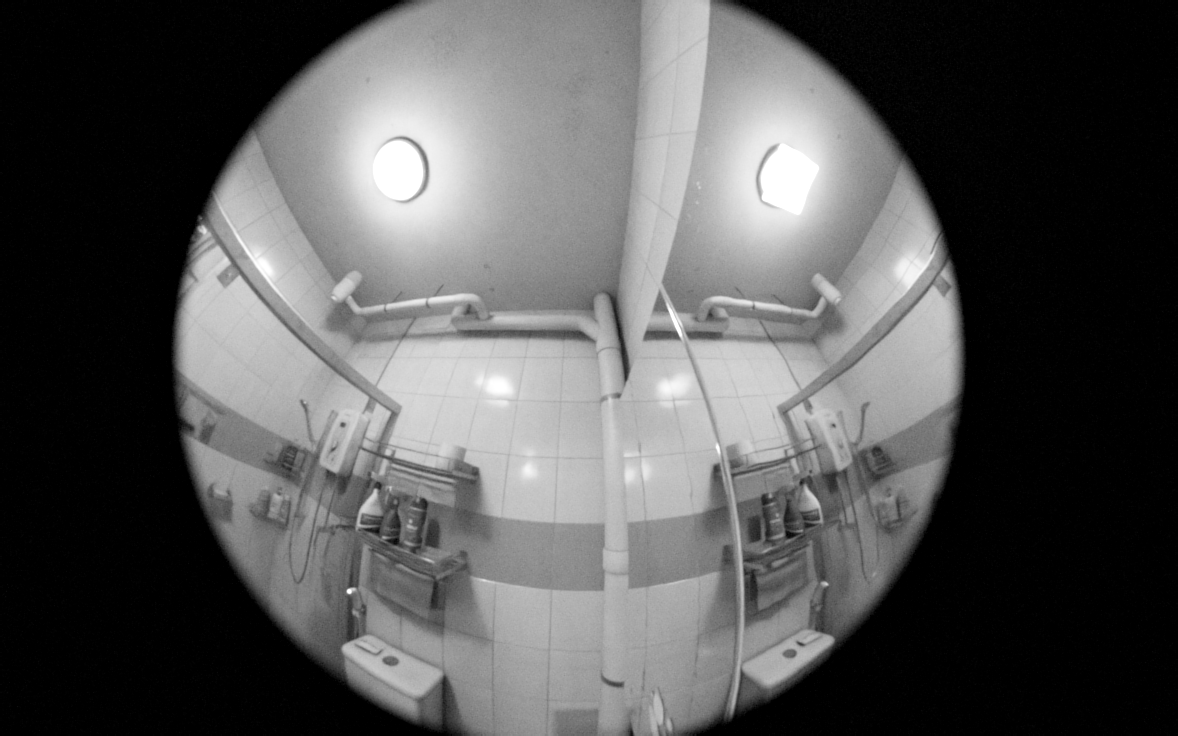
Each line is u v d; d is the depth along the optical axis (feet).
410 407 2.960
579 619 1.313
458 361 3.521
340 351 3.617
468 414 2.901
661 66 0.697
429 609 1.131
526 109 1.507
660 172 1.362
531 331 3.895
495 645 1.053
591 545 1.861
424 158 1.825
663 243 1.573
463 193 2.357
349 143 1.251
